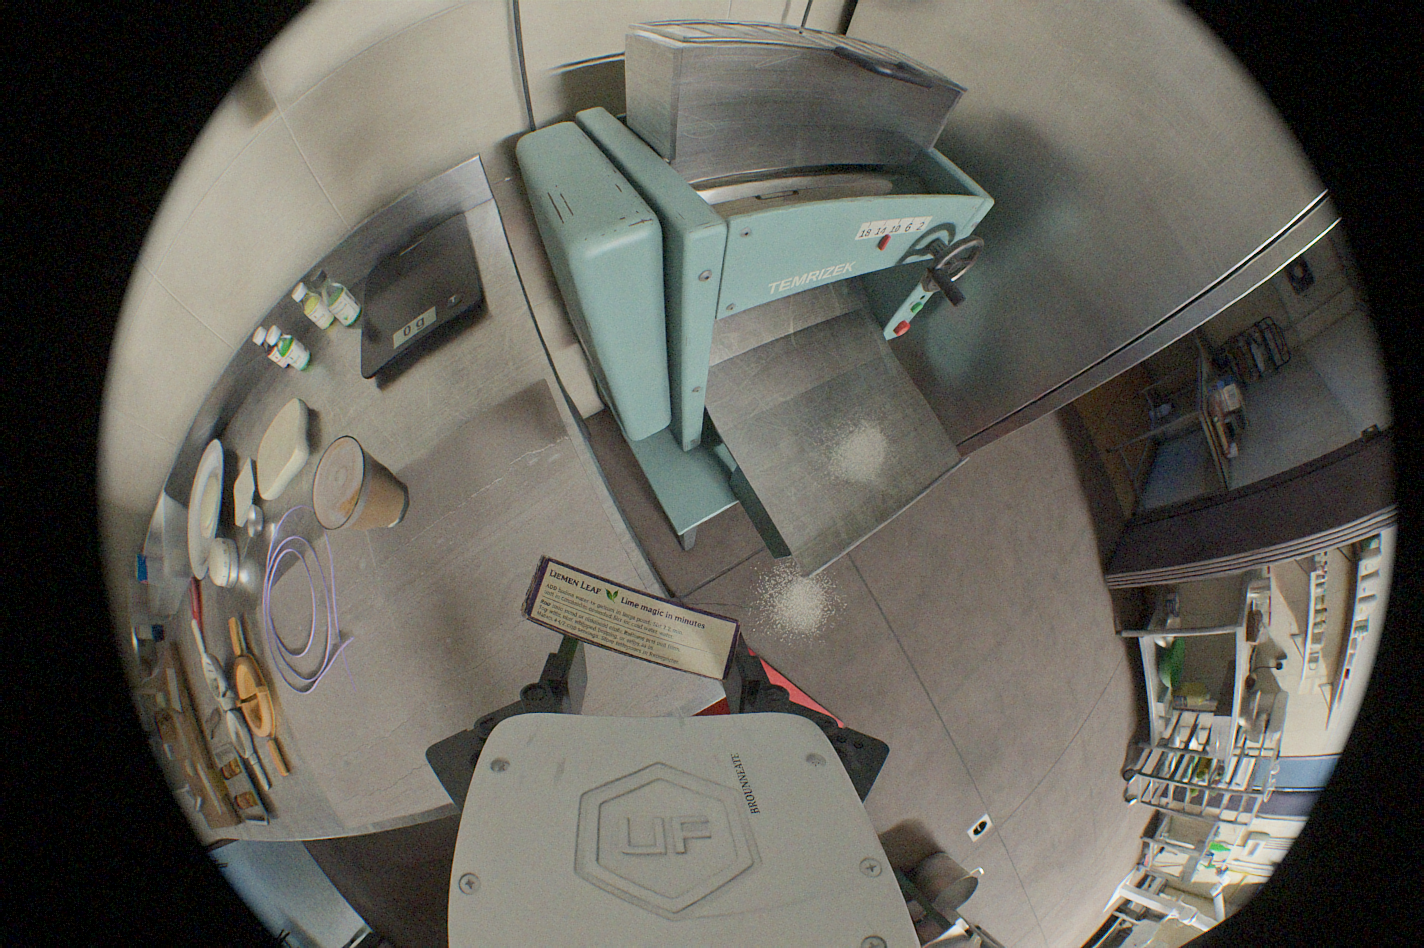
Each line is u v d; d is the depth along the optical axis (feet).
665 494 1.730
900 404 1.649
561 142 0.633
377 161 0.593
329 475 0.548
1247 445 2.590
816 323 1.585
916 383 2.281
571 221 0.561
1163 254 0.585
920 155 0.943
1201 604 3.258
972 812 3.274
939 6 0.503
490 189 1.091
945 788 3.346
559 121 1.032
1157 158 0.360
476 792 0.170
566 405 0.972
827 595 3.759
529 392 0.950
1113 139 0.468
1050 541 4.446
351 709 0.592
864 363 1.670
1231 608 2.511
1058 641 4.085
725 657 0.453
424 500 0.822
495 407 0.923
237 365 0.524
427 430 0.880
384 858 1.644
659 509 3.707
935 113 0.721
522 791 0.186
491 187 1.145
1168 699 3.419
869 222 0.796
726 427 1.476
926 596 3.925
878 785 3.284
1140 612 4.583
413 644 0.718
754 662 0.509
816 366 1.591
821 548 1.422
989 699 3.723
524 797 0.181
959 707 3.648
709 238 0.618
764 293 0.912
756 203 0.817
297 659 0.559
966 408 1.999
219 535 0.494
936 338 1.936
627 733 0.274
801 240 0.763
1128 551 4.318
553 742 0.243
